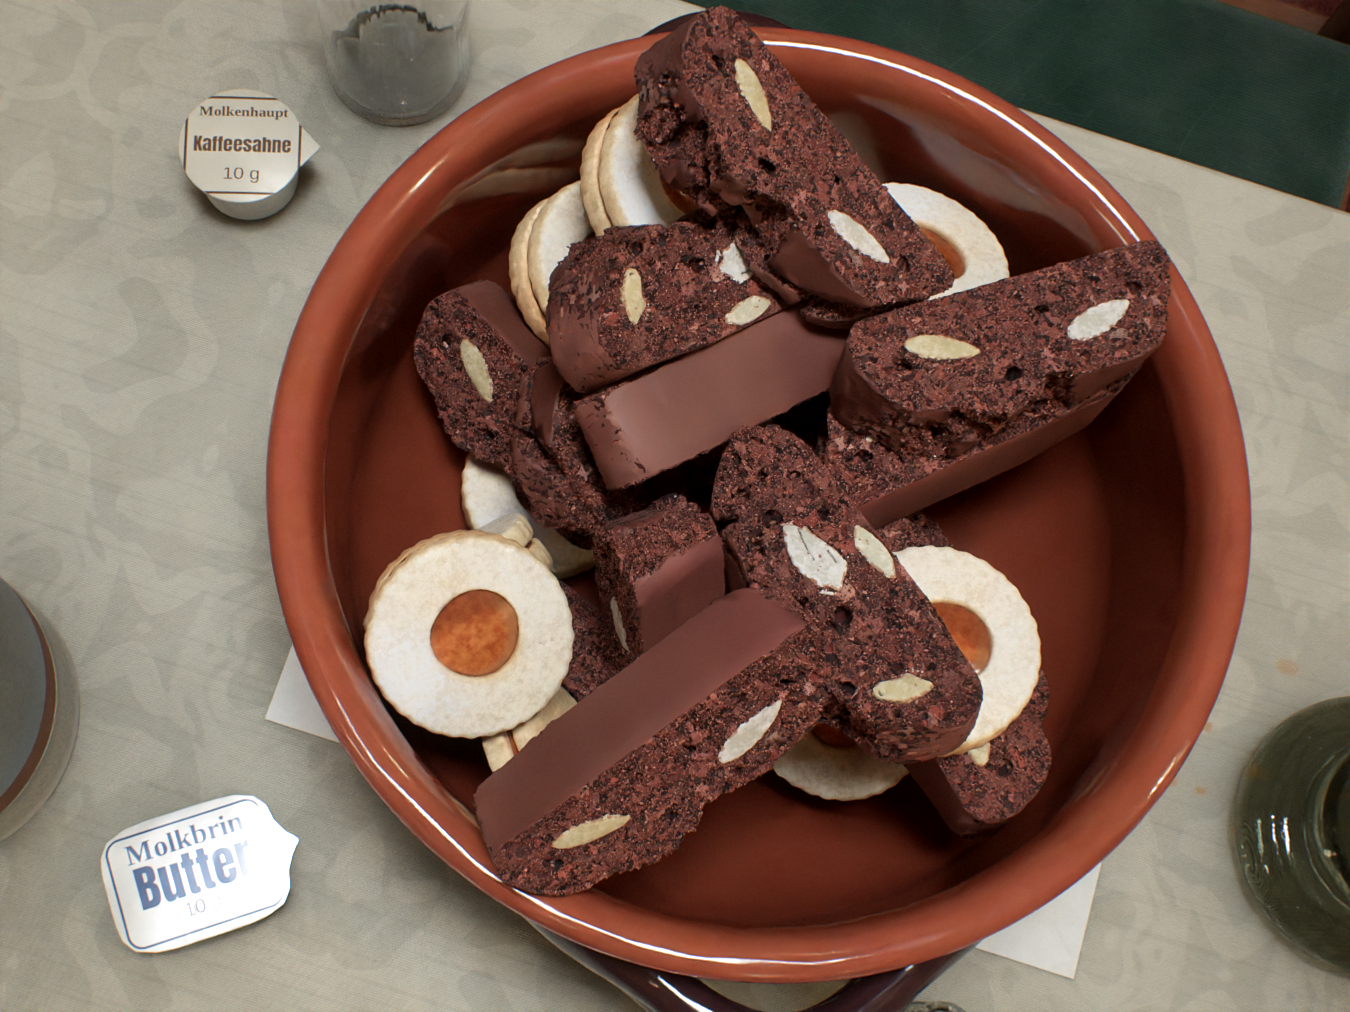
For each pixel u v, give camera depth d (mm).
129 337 558
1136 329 455
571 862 417
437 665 448
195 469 549
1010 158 488
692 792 415
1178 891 539
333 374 461
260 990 513
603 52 480
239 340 560
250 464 551
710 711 403
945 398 439
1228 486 463
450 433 516
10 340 555
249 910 506
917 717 410
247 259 567
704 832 522
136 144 574
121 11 584
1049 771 502
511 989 518
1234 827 544
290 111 556
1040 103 909
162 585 540
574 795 403
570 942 447
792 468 437
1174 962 534
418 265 491
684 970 424
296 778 529
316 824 526
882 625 419
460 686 450
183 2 587
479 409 509
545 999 518
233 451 551
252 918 506
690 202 478
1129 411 503
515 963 520
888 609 423
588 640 511
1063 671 526
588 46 593
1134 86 915
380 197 466
